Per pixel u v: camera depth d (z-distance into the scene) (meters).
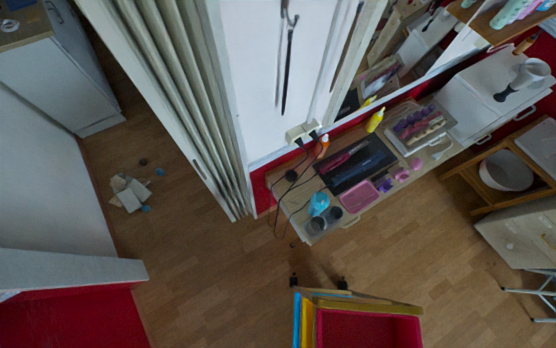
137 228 1.812
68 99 1.745
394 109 1.283
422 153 1.189
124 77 2.339
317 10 0.489
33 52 1.415
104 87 1.942
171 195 1.913
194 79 0.566
